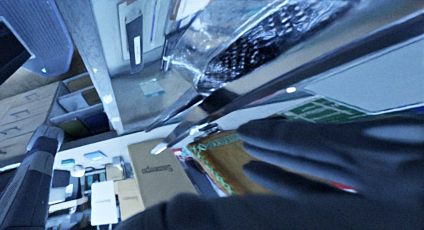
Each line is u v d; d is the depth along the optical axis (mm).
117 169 811
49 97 829
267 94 109
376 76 226
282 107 352
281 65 94
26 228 122
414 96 211
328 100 1201
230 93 116
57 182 683
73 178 892
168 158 417
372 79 227
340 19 83
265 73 99
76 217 1779
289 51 92
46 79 1064
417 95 210
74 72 1038
